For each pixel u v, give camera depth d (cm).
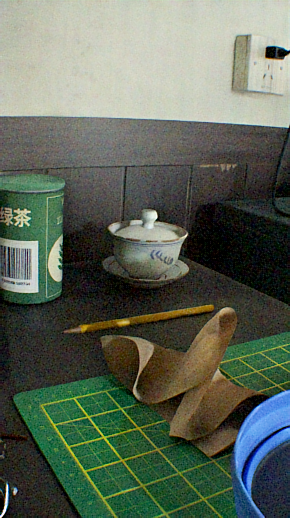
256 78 74.4
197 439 32.1
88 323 49.3
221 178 80.6
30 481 27.9
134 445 31.5
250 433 30.0
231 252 74.7
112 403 36.0
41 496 26.8
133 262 57.5
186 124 73.8
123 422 33.9
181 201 77.4
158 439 32.3
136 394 36.7
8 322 48.2
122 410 35.2
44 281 52.4
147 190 73.3
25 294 52.0
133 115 68.4
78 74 62.2
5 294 52.6
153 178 73.3
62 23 59.0
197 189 78.5
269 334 49.3
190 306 55.1
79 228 68.8
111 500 26.6
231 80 76.2
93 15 60.8
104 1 61.0
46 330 47.2
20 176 53.8
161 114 70.9
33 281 51.8
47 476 28.4
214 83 74.5
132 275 60.3
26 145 61.2
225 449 31.4
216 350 34.1
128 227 60.1
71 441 31.4
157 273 58.9
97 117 65.5
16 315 49.8
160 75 68.9
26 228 50.0
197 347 37.2
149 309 53.6
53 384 38.3
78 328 46.8
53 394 36.5
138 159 70.9
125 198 71.6
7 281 52.0
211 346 34.9
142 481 28.3
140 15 64.4
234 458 25.6
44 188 49.4
